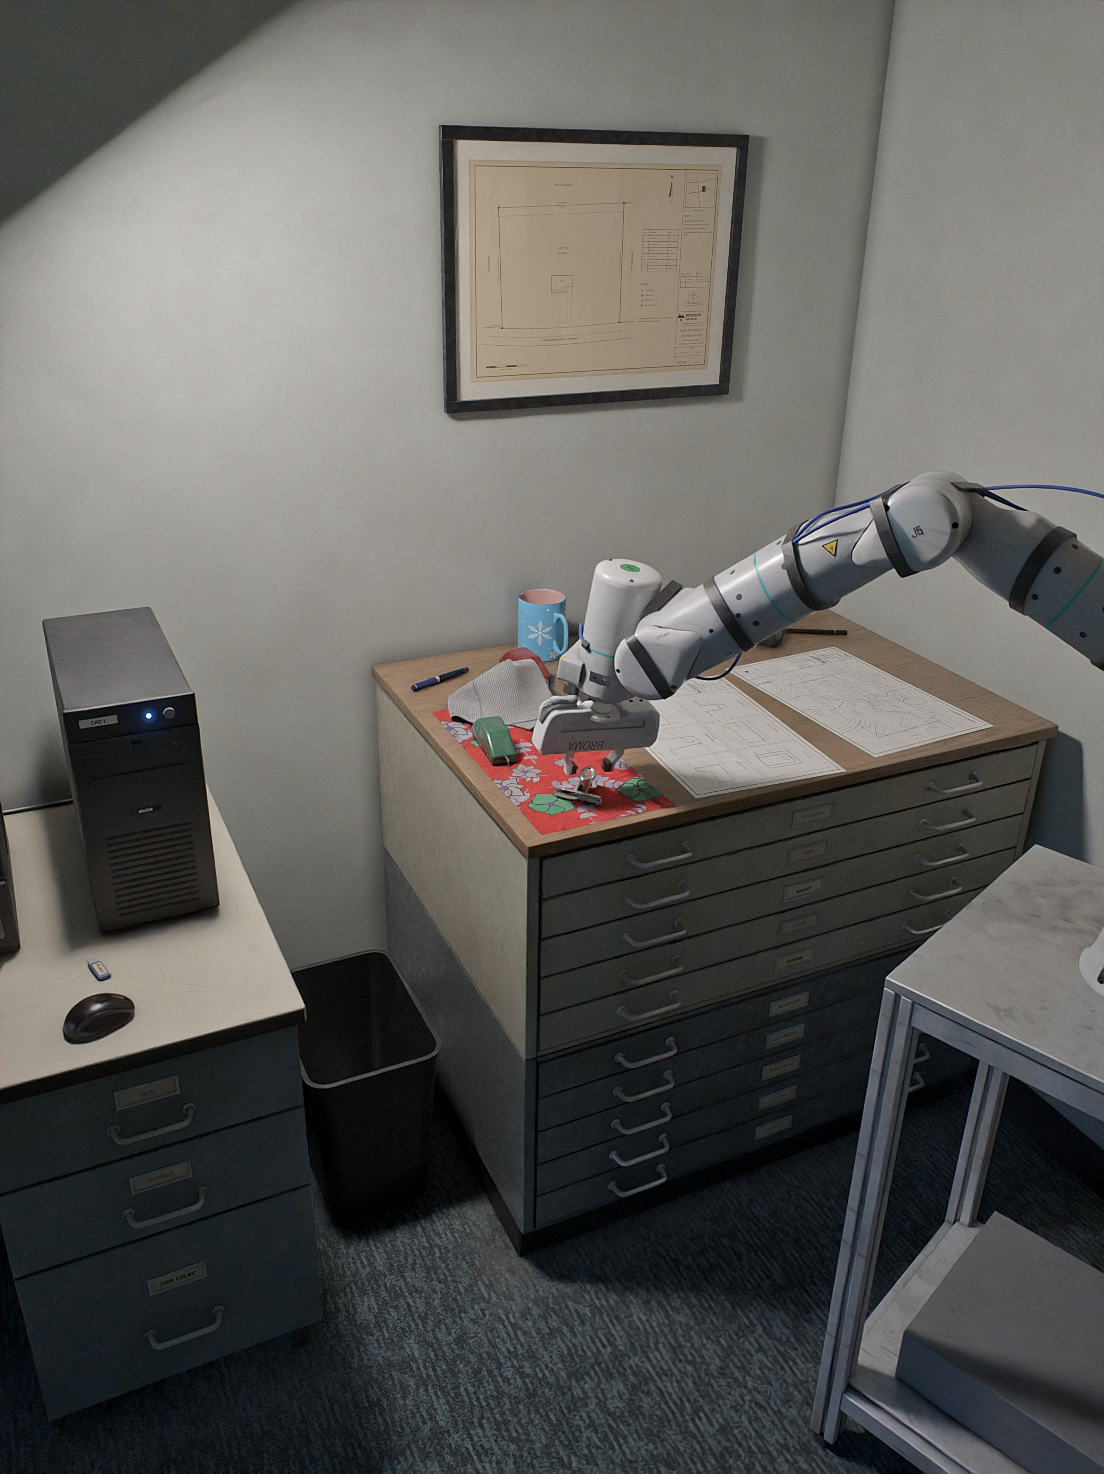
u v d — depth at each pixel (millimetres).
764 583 1477
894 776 2026
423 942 2352
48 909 1843
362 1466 1808
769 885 1995
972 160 2175
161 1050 1569
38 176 1797
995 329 2192
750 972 2060
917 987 1471
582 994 1907
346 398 2127
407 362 2149
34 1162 1572
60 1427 1855
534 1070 1932
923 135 2272
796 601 1472
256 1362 1961
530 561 2417
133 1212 1670
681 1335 2020
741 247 2344
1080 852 2215
